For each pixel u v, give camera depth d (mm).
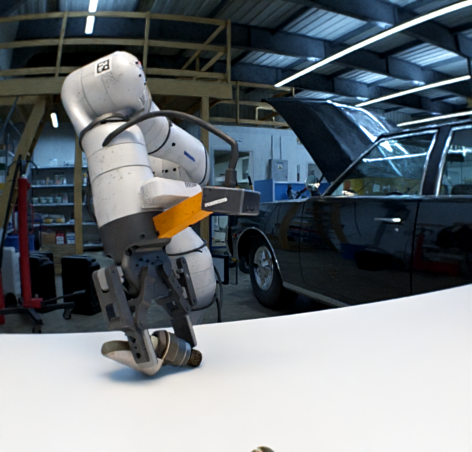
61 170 7970
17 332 2743
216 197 390
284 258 3196
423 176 2012
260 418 340
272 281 3603
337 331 587
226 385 411
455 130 1931
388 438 288
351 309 708
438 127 2066
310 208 2877
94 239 8303
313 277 2845
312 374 436
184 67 8021
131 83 451
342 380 415
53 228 7968
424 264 1857
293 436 306
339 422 325
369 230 2261
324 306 3752
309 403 366
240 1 7718
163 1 7594
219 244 7447
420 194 2006
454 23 7654
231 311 3628
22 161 2773
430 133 2099
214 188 391
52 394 359
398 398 359
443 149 1946
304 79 12745
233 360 483
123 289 391
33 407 323
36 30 7299
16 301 3420
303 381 418
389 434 294
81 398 360
